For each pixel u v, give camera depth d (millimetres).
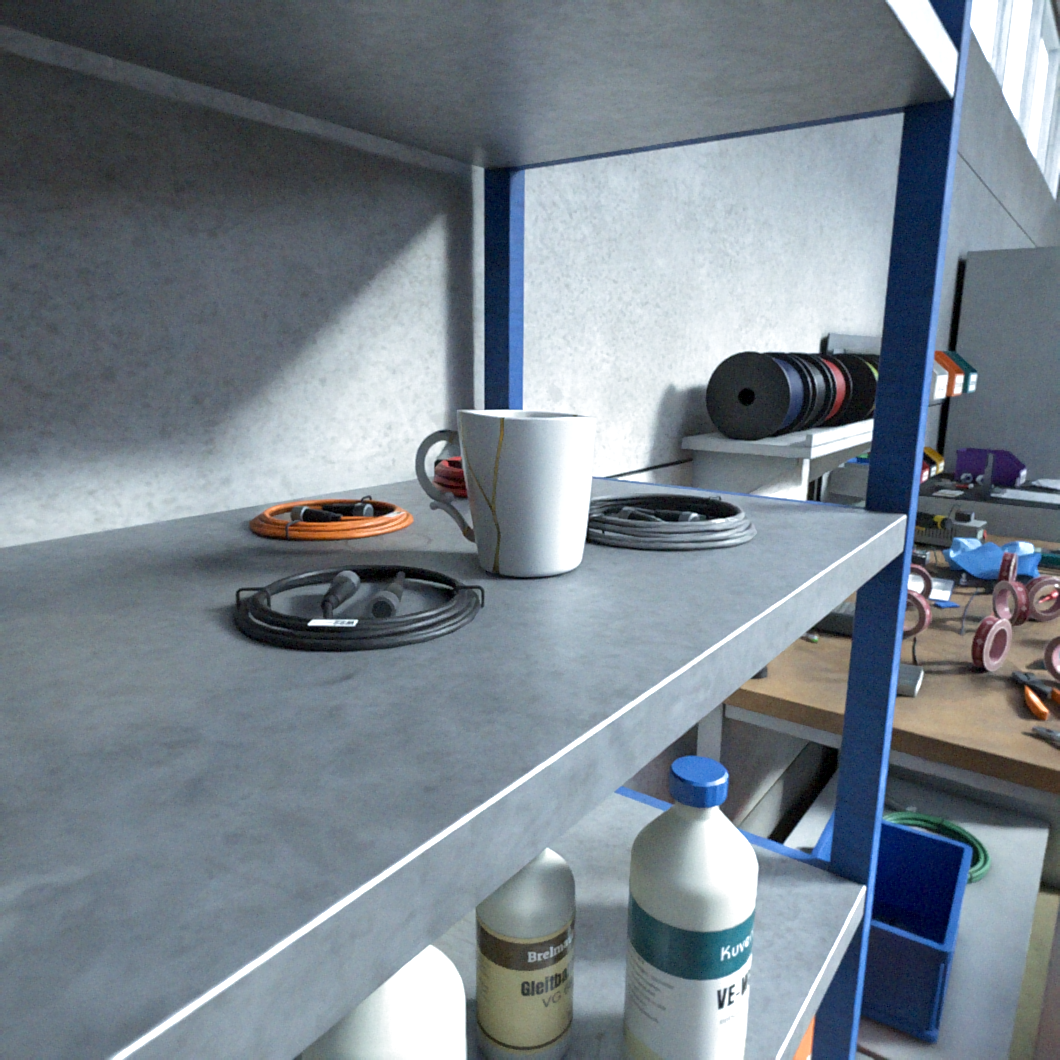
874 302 2489
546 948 571
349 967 212
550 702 327
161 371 685
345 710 317
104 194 629
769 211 1717
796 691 1469
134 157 644
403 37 540
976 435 3554
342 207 815
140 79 640
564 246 1133
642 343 1349
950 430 3611
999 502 2856
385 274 873
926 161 674
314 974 202
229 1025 183
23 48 572
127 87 633
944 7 649
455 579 464
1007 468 3231
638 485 871
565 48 556
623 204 1243
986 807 2380
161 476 697
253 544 586
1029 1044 1798
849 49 552
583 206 1157
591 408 1246
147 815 244
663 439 1458
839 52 557
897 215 693
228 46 560
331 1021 209
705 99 663
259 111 727
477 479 495
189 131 677
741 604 459
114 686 337
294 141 760
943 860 1844
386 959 224
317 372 817
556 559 502
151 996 176
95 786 260
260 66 598
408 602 455
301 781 265
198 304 704
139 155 647
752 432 1433
